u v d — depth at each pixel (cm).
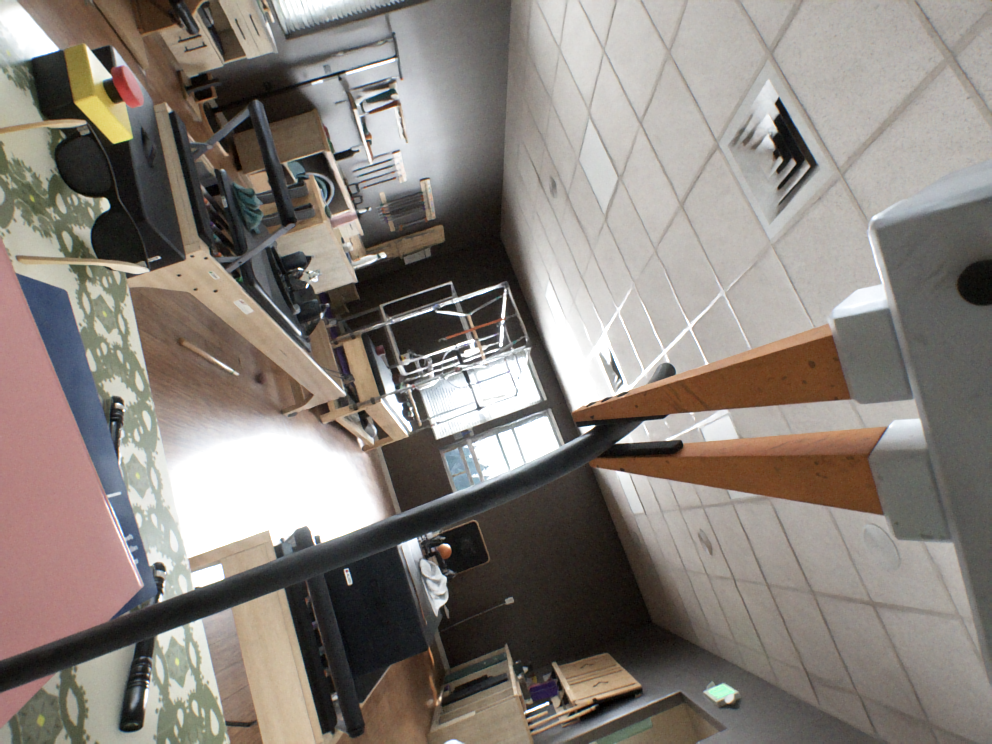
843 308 11.5
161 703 45.3
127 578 34.7
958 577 242.8
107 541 34.0
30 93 56.7
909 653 290.2
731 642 537.6
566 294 699.6
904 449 11.5
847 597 328.2
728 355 372.9
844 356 11.6
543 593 829.9
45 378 33.4
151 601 46.8
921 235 8.4
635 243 456.4
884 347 11.1
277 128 573.0
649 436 574.7
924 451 11.2
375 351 605.7
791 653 422.5
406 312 883.2
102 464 37.6
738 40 266.8
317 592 171.9
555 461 16.7
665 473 16.4
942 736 284.7
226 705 217.2
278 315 292.9
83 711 37.2
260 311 275.5
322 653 210.9
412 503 860.3
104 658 40.8
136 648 43.8
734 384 13.9
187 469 251.9
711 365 15.0
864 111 214.1
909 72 191.8
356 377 566.8
